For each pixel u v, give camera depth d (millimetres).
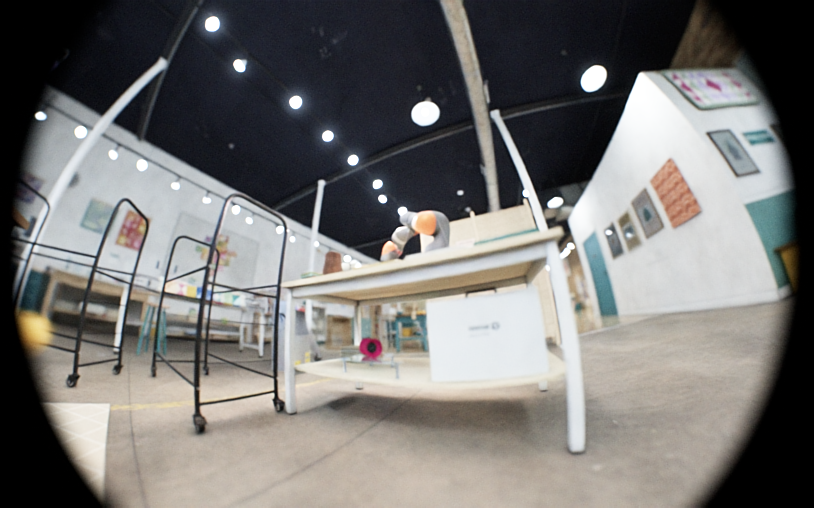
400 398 1291
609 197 3086
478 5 1794
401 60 2624
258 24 1718
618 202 2825
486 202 6781
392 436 761
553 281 646
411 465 539
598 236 3837
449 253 808
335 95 3100
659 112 1344
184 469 291
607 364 1061
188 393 842
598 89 2650
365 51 2438
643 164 1944
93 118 1482
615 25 1511
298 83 2753
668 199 1603
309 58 2396
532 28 1968
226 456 433
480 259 785
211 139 3303
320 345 5481
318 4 1692
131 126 2195
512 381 625
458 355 775
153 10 889
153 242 2888
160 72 1649
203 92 2342
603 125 3418
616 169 2638
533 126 3789
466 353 765
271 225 6173
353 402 1212
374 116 3625
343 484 429
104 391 422
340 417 959
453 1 1355
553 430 580
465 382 703
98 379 479
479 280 1295
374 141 4226
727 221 817
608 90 2553
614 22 1477
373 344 1123
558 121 3567
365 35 2205
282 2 1549
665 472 168
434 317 865
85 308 463
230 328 4257
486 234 3049
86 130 1402
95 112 1485
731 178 707
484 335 762
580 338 2259
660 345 942
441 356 799
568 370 523
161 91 1961
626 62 1977
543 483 335
